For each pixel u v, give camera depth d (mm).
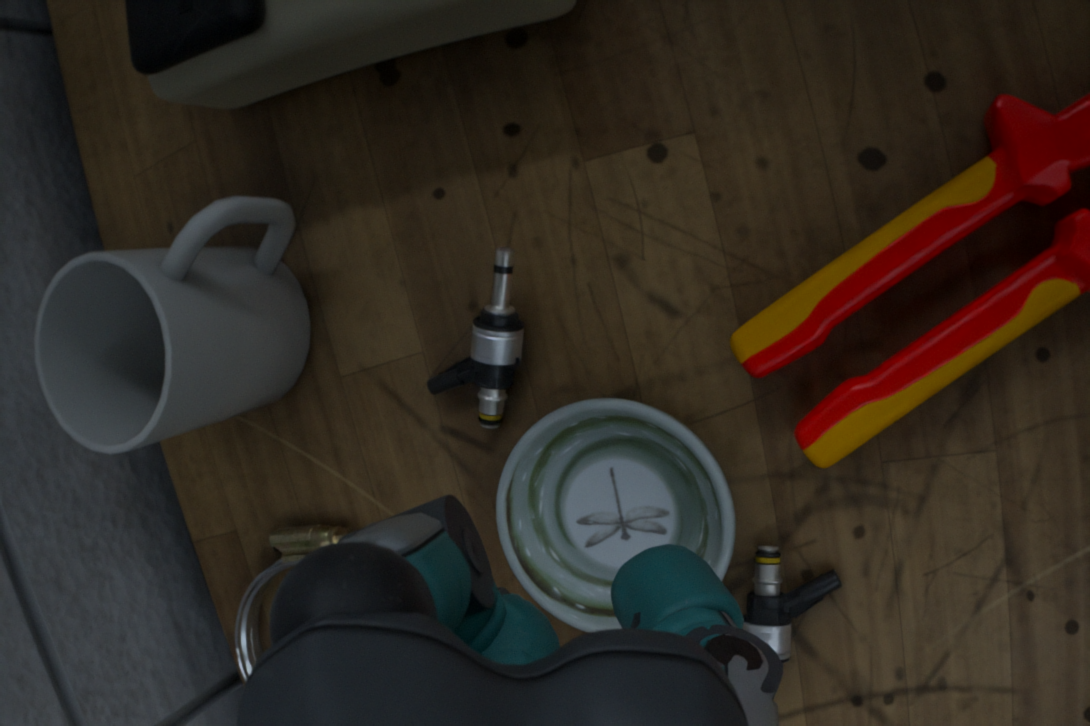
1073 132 215
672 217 295
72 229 380
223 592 454
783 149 269
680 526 341
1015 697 330
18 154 342
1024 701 329
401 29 252
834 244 279
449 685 113
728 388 319
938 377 266
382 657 113
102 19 320
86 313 322
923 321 281
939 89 239
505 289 313
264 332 334
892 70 241
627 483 342
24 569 367
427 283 339
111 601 415
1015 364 275
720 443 330
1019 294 245
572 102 285
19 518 364
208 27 242
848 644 348
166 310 282
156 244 371
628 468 339
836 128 259
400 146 314
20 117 339
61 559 387
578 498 352
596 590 365
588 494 349
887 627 338
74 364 327
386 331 355
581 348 331
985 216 238
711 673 122
